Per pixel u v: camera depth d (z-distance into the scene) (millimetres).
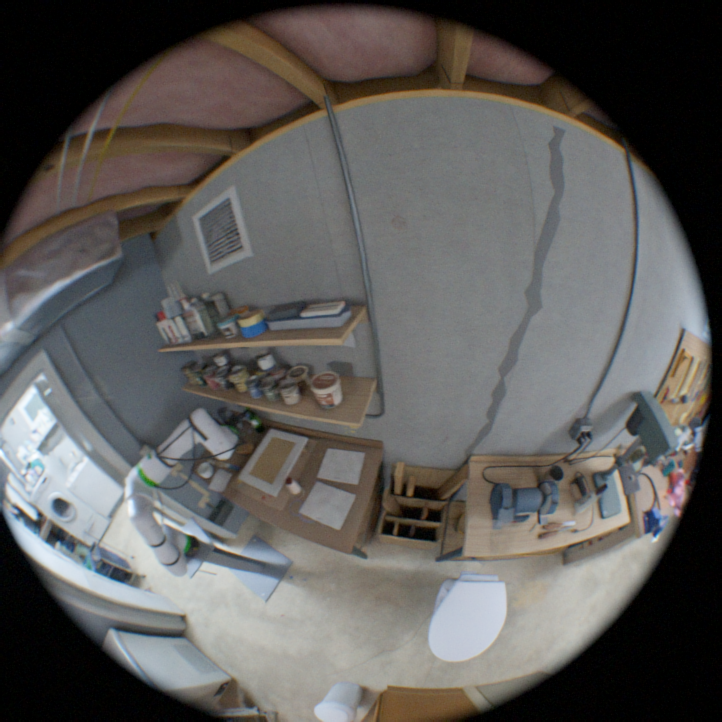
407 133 280
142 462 503
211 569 1086
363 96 272
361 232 510
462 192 344
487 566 848
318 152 375
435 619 464
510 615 404
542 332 462
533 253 352
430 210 409
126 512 1425
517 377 587
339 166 395
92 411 530
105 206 244
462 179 320
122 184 222
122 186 232
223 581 1004
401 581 974
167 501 893
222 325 634
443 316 580
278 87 169
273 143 366
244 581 1028
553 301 393
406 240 485
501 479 770
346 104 270
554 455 688
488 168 268
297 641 597
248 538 1402
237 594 917
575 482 526
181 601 697
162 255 784
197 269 774
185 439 611
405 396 825
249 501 910
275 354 935
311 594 968
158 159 242
